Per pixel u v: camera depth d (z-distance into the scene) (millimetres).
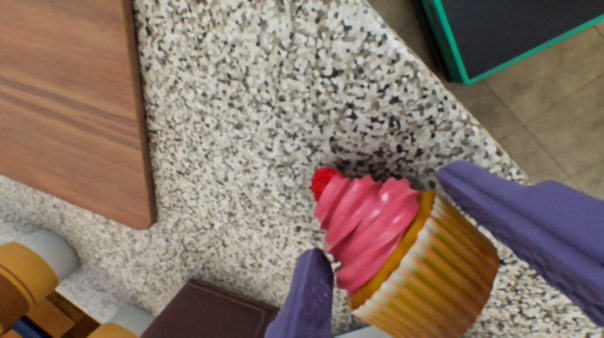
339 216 91
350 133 116
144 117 144
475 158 106
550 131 840
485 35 592
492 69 618
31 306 214
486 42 597
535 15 554
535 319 133
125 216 182
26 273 207
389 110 107
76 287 281
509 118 856
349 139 117
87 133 155
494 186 58
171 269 210
